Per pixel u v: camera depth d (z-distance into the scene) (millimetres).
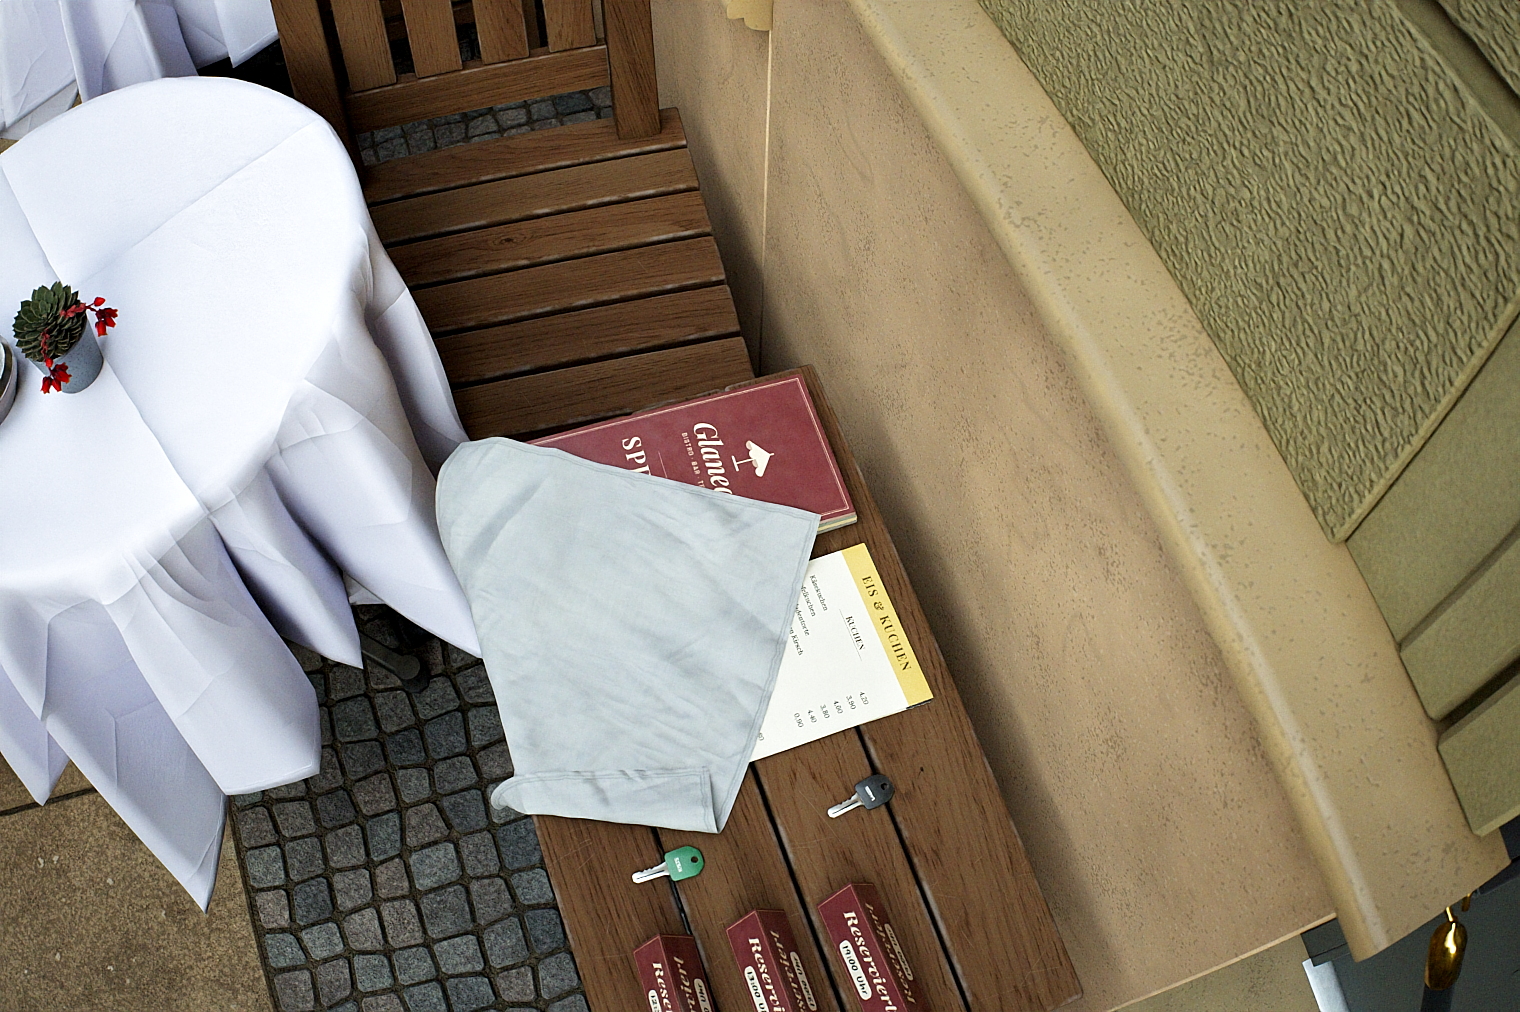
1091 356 667
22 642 948
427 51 1372
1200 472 627
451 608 1206
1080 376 677
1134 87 649
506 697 993
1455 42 396
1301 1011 1410
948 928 909
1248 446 629
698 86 1576
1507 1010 1015
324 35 1299
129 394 972
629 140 1520
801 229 1311
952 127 753
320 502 1102
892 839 943
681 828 937
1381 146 464
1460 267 439
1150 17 606
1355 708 560
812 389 1145
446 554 1171
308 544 1154
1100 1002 1050
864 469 1349
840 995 886
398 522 1101
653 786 956
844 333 1272
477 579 1040
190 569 972
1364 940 512
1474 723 503
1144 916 903
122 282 1034
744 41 1298
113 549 897
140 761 1168
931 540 1188
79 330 926
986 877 928
